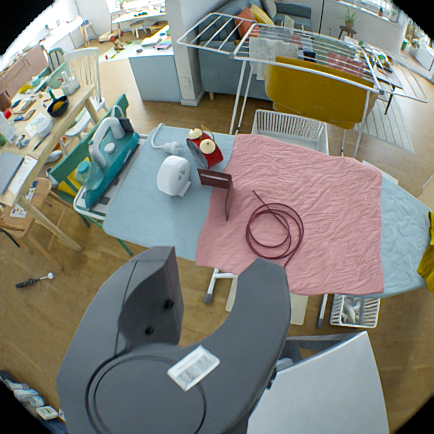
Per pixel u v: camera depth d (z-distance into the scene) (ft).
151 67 5.867
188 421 0.180
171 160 1.860
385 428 0.981
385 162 5.698
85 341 0.251
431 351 3.426
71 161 2.453
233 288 4.539
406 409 2.874
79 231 5.213
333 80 2.962
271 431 1.143
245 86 5.941
